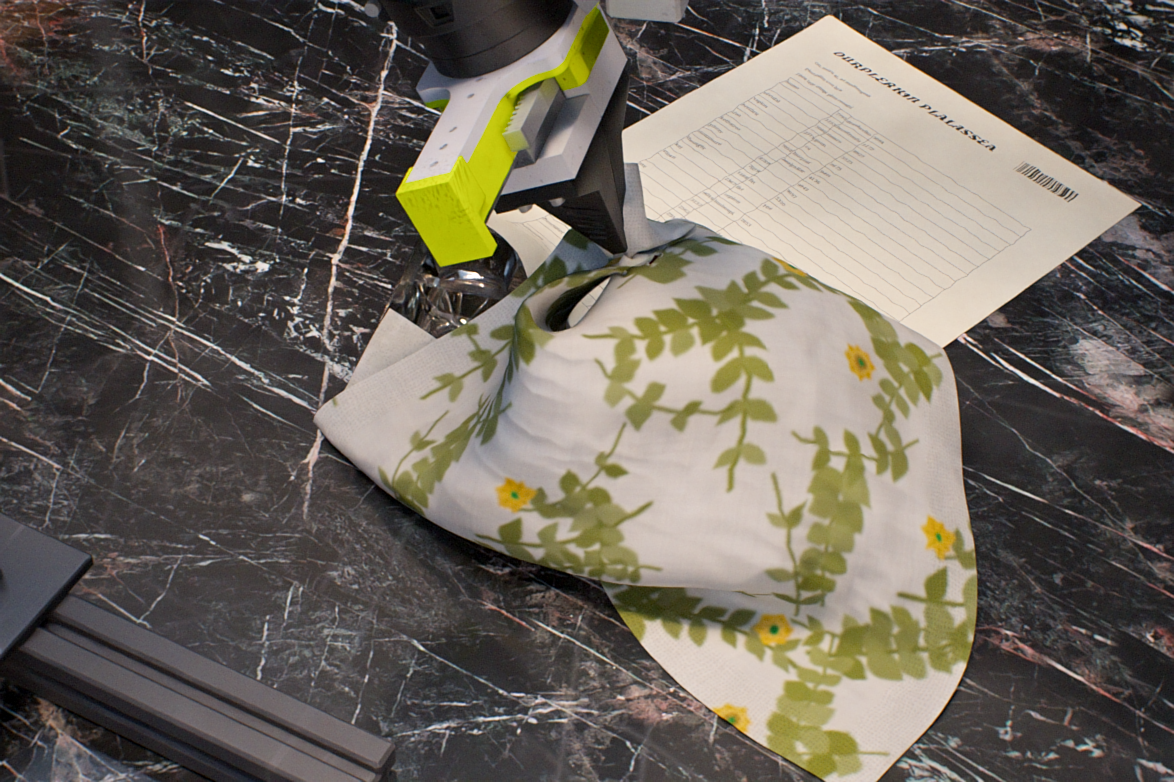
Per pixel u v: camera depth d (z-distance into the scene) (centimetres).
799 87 99.5
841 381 72.7
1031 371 85.4
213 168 93.7
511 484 72.9
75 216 90.9
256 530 77.6
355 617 74.7
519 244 85.5
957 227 92.0
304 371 84.1
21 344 84.7
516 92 66.5
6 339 84.9
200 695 68.9
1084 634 75.1
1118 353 86.3
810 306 73.6
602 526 72.7
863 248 90.8
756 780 70.0
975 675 73.6
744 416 71.0
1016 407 83.8
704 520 71.7
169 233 90.2
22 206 91.3
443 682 72.7
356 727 67.5
